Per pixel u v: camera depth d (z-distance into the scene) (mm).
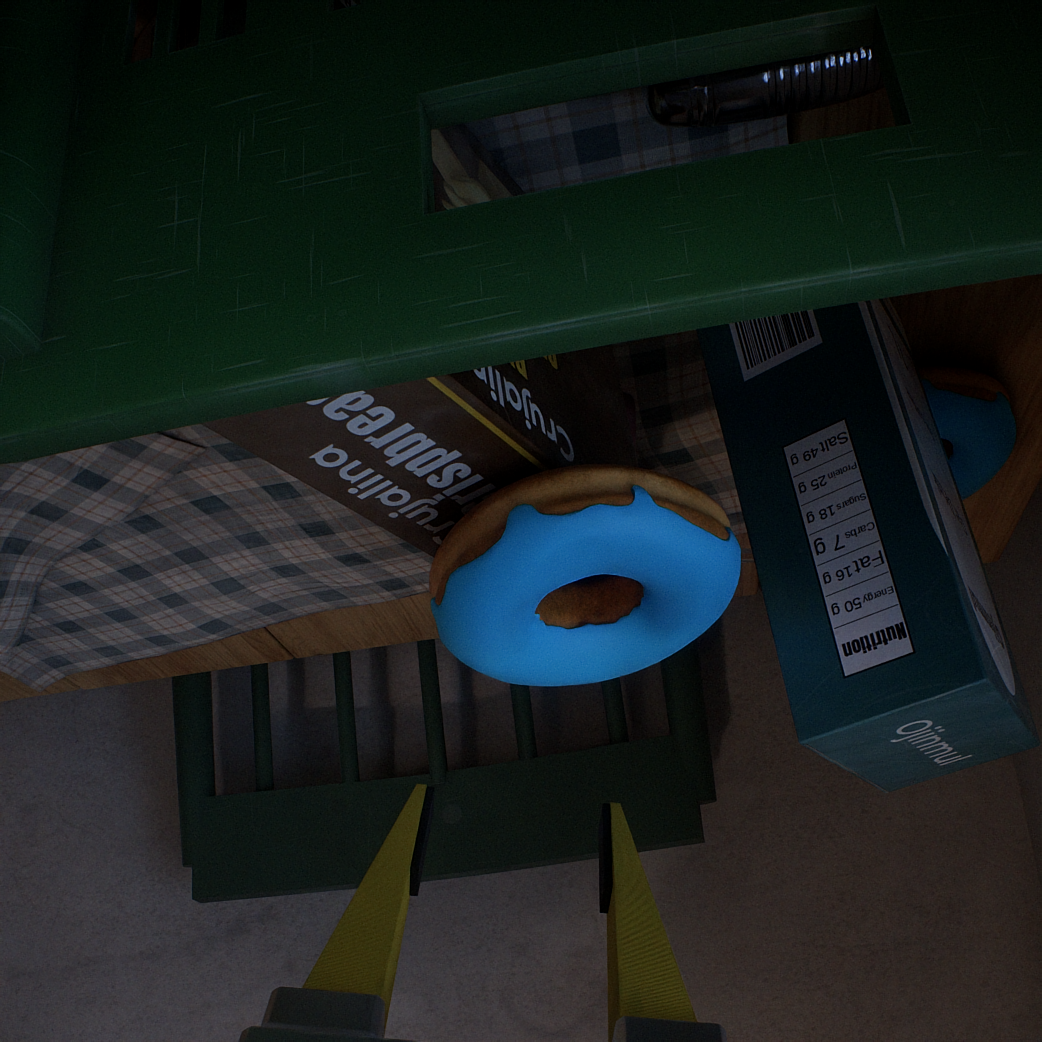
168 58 220
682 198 187
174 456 483
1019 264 180
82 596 604
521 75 204
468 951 811
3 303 192
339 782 863
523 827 760
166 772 884
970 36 189
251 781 872
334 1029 197
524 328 185
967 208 178
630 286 184
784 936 786
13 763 904
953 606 316
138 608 625
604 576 354
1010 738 367
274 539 567
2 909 867
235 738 885
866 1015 763
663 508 289
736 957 786
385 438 276
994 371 486
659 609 328
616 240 187
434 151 292
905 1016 760
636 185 190
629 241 186
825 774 817
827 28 199
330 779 865
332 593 631
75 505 512
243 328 194
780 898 795
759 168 187
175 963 836
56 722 911
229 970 829
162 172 210
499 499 292
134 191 210
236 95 213
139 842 869
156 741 893
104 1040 824
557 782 763
